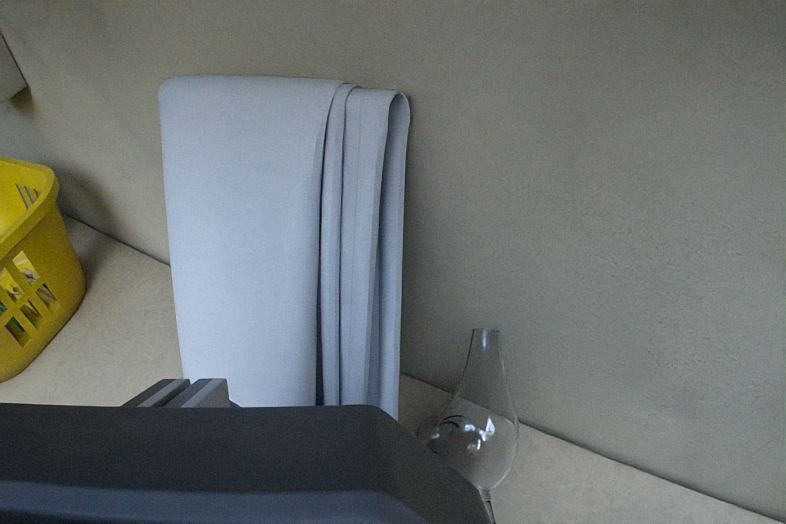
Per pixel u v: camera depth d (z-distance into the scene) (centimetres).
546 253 22.8
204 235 25.6
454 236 25.2
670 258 19.3
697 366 22.3
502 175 21.1
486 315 28.2
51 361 41.5
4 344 38.0
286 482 5.0
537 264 23.6
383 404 27.2
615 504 28.5
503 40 16.9
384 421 6.7
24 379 40.4
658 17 13.5
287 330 24.1
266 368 25.7
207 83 23.0
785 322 17.9
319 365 27.3
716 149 15.3
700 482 28.4
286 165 21.6
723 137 14.9
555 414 31.5
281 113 21.3
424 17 17.8
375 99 19.6
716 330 20.3
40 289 46.5
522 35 16.4
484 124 19.8
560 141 18.5
